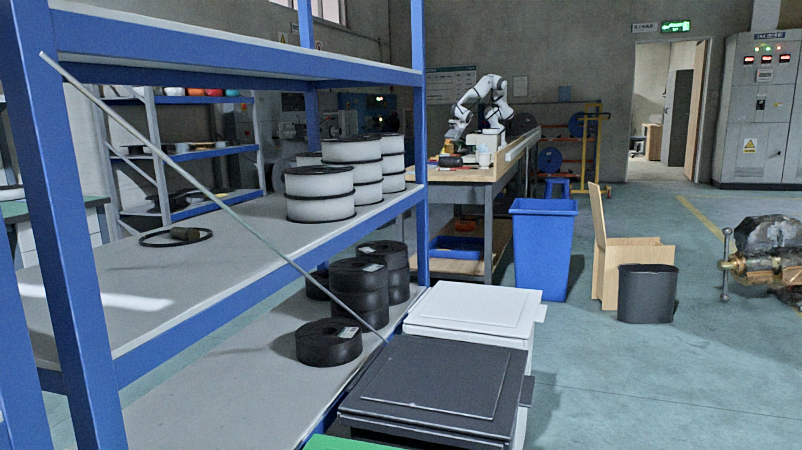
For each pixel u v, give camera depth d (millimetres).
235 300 868
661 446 1886
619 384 2307
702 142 7552
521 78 8161
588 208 6137
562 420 2059
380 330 1649
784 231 2979
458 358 1368
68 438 2045
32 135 537
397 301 1857
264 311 3283
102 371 622
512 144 3737
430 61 8579
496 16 8077
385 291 1665
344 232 1274
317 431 1183
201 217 1451
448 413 1133
